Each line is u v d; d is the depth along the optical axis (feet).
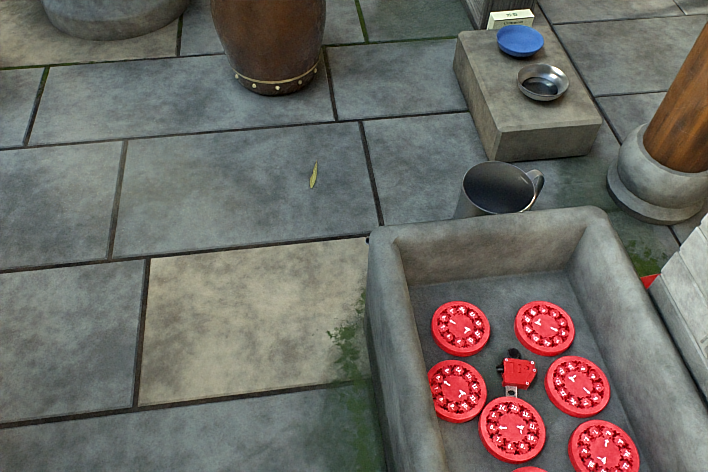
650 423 3.068
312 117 5.775
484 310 3.712
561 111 5.181
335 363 4.179
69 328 4.328
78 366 4.146
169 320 4.378
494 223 3.473
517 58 5.644
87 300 4.475
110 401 3.994
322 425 3.913
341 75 6.181
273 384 4.082
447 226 3.455
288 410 3.972
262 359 4.196
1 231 4.867
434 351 3.534
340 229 4.925
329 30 6.678
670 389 2.890
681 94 4.263
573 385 3.349
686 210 4.881
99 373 4.116
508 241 3.543
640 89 6.105
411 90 6.045
